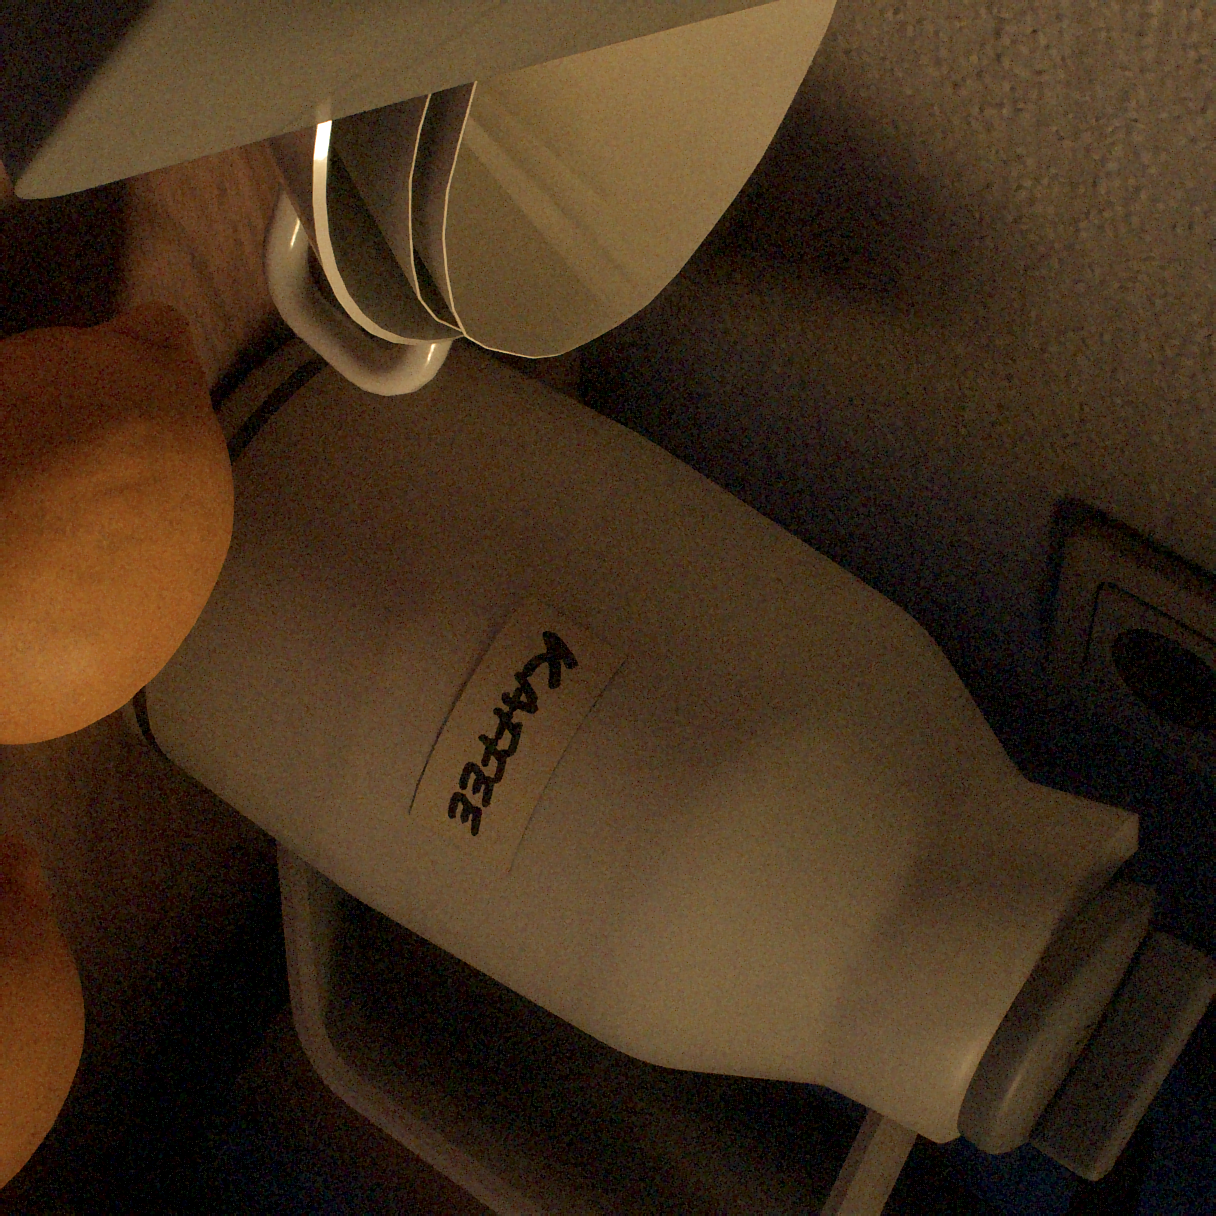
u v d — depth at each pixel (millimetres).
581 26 105
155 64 83
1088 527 798
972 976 649
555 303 565
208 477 600
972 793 669
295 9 83
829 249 792
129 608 590
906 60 714
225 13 80
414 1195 846
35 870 680
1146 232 702
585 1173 837
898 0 699
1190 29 643
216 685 705
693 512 697
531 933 678
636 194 584
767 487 902
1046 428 787
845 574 705
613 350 902
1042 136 702
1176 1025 665
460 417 706
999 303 761
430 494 689
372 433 701
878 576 898
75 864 776
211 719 711
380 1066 755
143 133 91
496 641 671
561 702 664
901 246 770
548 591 674
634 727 659
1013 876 656
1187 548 784
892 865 656
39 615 581
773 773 653
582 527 683
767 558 690
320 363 716
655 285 581
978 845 660
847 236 782
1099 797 907
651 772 656
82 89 83
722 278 835
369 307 536
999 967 648
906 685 676
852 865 654
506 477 691
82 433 582
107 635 589
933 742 671
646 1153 840
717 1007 668
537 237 572
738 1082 870
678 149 586
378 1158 852
